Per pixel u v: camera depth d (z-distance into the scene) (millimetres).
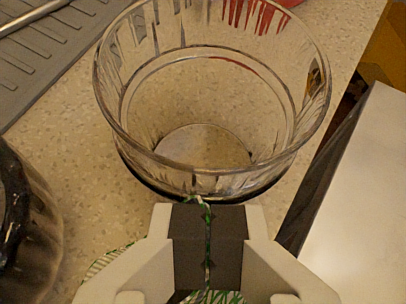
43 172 210
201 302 119
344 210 262
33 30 255
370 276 241
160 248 83
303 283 73
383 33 1250
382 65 1225
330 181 272
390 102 308
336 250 248
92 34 254
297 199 489
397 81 1266
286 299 69
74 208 201
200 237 87
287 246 1103
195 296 106
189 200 108
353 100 1370
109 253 128
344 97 1374
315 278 74
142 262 79
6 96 229
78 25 257
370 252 249
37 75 238
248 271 88
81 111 230
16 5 265
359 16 284
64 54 247
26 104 225
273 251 82
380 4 292
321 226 255
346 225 256
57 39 250
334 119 1325
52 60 244
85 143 220
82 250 191
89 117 229
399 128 297
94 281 73
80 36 255
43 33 253
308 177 431
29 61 242
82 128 225
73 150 218
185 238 87
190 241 87
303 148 227
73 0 271
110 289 71
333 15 283
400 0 1434
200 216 95
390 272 243
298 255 245
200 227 91
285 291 75
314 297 70
